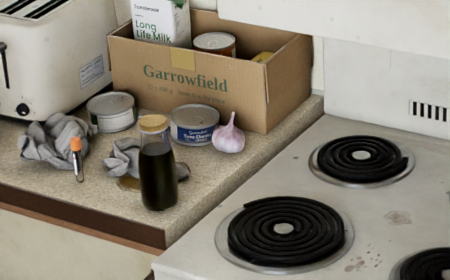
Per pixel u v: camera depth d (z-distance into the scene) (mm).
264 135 2169
